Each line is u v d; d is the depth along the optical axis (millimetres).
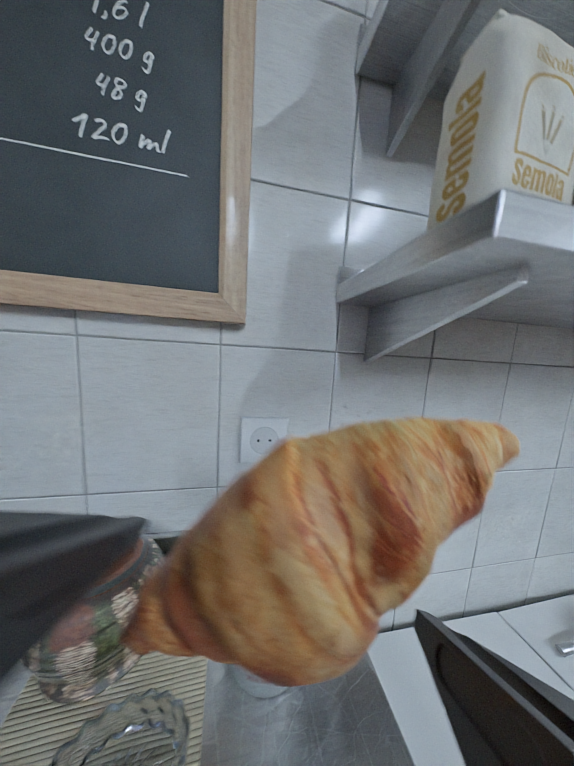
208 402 422
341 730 261
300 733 257
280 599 53
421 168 437
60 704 265
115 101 323
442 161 243
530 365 558
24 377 362
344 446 70
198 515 450
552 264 203
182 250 365
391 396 495
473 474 64
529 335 544
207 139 351
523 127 199
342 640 55
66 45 306
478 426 72
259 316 418
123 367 387
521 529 635
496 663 63
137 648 80
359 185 419
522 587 671
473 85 216
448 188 235
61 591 54
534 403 578
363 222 430
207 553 60
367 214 430
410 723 418
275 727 260
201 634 64
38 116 310
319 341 447
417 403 511
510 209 165
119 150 332
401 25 326
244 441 436
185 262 368
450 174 233
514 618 600
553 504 646
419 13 313
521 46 191
